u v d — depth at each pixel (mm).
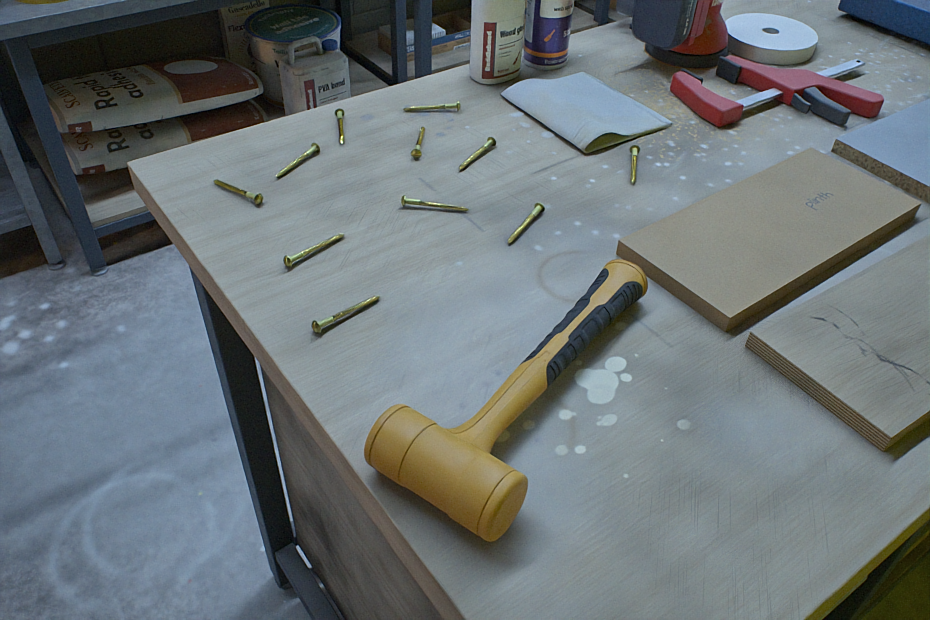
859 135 953
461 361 675
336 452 612
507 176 895
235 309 718
